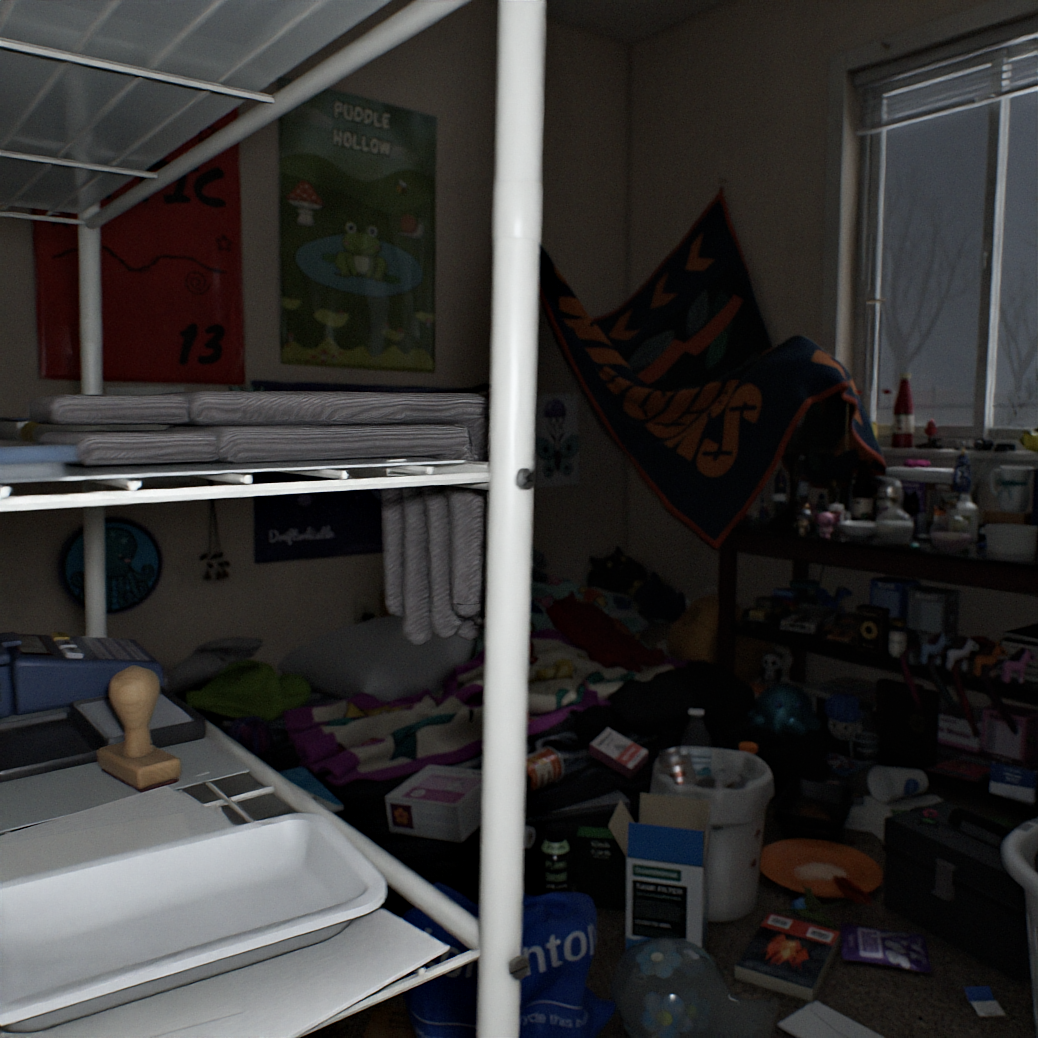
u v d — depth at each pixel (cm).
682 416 303.9
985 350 277.3
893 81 290.3
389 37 47.9
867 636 257.6
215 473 35.6
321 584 307.3
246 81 57.4
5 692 74.3
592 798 205.9
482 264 335.4
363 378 310.2
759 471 275.8
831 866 204.1
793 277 317.6
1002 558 220.9
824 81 302.9
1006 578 224.7
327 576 308.4
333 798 199.2
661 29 355.6
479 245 333.9
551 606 302.2
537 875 190.5
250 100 279.1
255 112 61.1
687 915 165.5
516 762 42.2
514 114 39.4
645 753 223.1
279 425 43.7
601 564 375.1
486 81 329.7
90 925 43.1
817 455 300.1
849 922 182.7
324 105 293.0
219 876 46.7
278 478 294.7
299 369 296.0
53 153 73.0
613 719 244.1
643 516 382.5
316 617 307.2
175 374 272.0
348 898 43.4
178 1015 37.1
